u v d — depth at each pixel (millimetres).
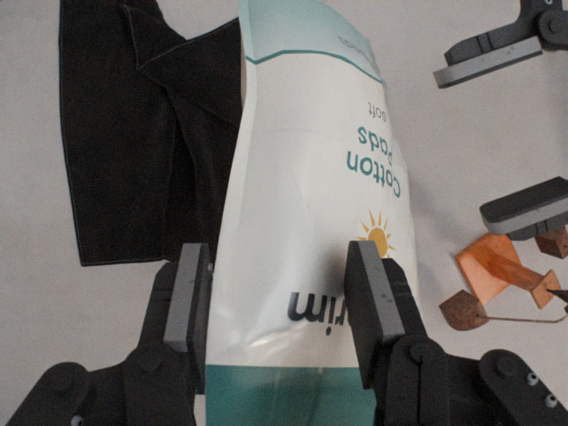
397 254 156
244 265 123
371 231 148
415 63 655
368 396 145
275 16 163
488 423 86
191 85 605
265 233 126
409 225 168
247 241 127
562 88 677
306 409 124
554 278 531
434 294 699
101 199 639
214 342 111
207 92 610
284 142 141
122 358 673
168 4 617
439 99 664
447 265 695
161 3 616
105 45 613
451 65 146
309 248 129
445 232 689
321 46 160
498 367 83
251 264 123
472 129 673
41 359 664
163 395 79
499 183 687
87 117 624
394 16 644
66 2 599
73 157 629
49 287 651
